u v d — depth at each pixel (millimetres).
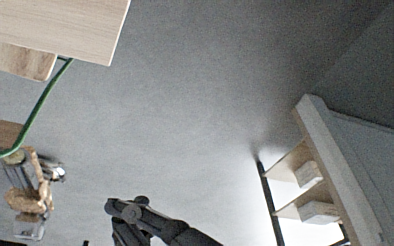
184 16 1290
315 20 1315
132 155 2099
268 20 1315
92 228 3163
